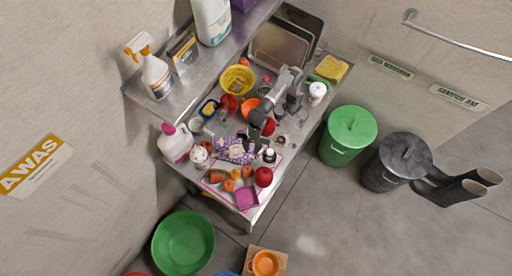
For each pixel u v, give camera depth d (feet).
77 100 3.265
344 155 7.023
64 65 2.928
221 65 3.935
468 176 6.841
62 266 4.725
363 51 5.835
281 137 5.379
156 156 5.286
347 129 6.616
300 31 5.266
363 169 7.547
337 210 7.465
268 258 6.414
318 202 7.548
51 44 2.727
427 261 7.001
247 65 5.902
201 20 3.666
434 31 4.793
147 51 3.114
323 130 8.350
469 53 4.778
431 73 5.377
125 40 3.391
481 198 7.568
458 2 4.346
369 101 6.803
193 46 3.753
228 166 5.166
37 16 2.532
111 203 4.925
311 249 7.109
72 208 4.158
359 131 6.595
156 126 4.841
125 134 4.271
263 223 7.355
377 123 7.232
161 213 6.997
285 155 5.248
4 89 2.619
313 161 7.986
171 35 4.007
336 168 7.901
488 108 5.331
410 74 5.608
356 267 6.950
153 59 3.264
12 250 3.702
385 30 5.235
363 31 5.497
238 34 4.139
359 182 7.745
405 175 6.215
